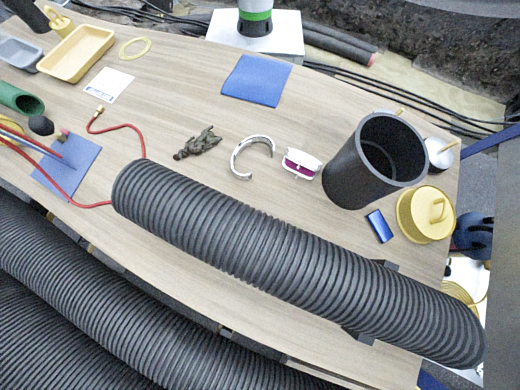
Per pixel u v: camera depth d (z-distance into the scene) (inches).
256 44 26.40
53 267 16.42
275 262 9.23
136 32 21.43
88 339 17.33
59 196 15.30
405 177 11.31
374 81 89.84
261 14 23.71
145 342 14.76
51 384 13.88
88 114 17.91
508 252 11.05
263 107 17.58
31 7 20.49
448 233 12.94
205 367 14.58
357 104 17.76
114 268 45.25
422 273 13.67
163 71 19.13
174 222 10.01
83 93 18.78
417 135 10.25
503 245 11.41
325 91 18.14
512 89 85.84
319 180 15.71
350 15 90.58
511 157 13.09
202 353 15.50
